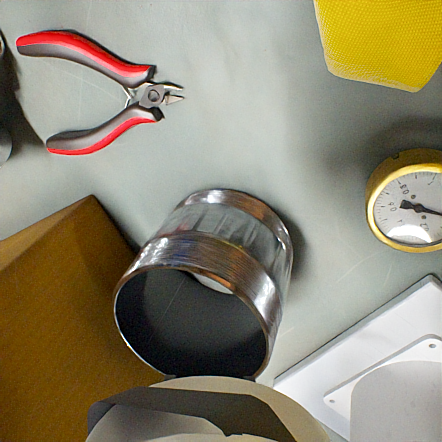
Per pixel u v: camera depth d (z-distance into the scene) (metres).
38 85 0.322
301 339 0.380
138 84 0.284
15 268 0.278
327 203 0.301
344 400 0.380
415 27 0.186
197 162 0.316
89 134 0.312
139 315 0.309
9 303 0.267
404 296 0.314
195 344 0.325
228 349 0.317
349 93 0.258
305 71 0.259
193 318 0.345
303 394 0.400
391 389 0.321
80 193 0.367
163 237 0.271
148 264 0.248
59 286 0.303
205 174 0.319
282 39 0.254
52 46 0.280
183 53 0.276
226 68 0.273
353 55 0.199
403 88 0.218
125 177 0.343
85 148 0.317
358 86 0.255
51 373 0.277
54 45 0.279
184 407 0.086
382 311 0.327
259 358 0.277
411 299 0.309
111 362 0.321
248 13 0.252
